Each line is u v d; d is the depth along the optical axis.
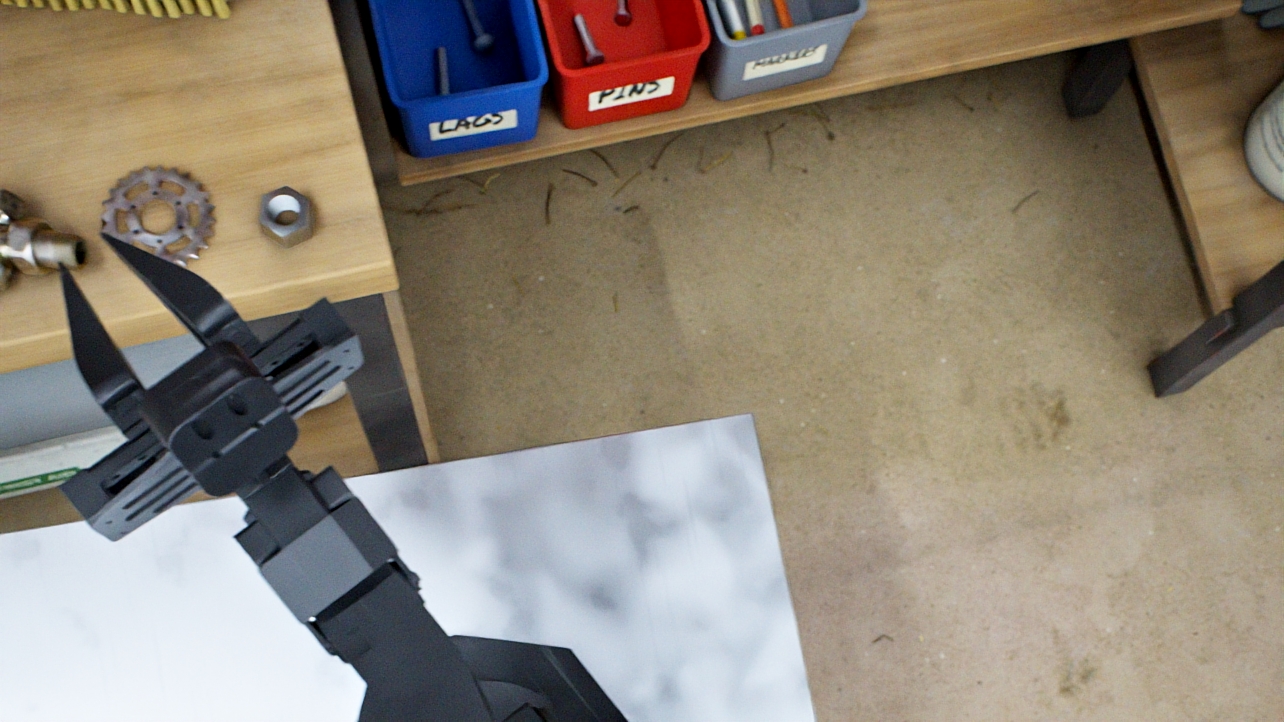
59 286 0.755
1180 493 1.775
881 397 1.759
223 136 0.774
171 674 0.845
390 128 1.276
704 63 1.294
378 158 1.665
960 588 1.735
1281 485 1.788
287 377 0.539
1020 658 1.730
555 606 0.870
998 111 1.823
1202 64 1.609
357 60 1.460
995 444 1.763
